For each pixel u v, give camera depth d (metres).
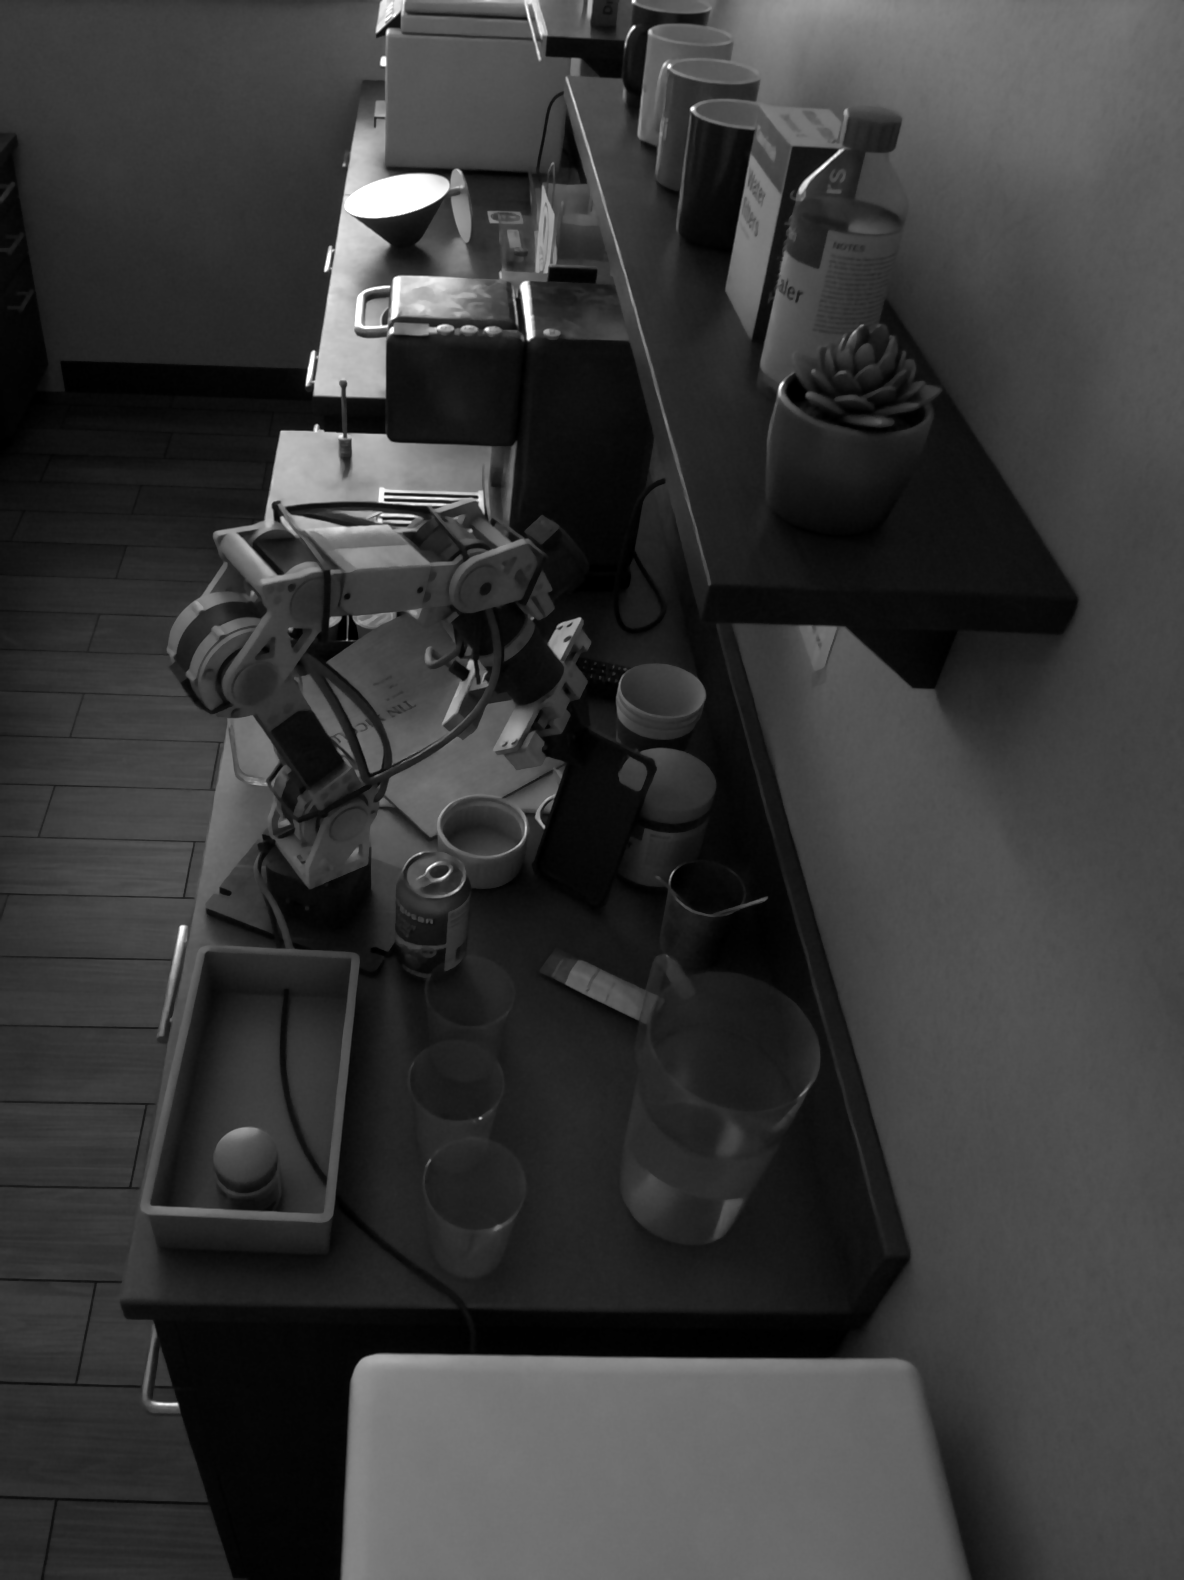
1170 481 0.574
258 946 1.134
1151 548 0.590
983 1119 0.752
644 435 1.406
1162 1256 0.564
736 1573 0.661
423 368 1.351
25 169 3.338
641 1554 0.667
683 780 1.151
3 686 2.795
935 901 0.829
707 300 0.911
